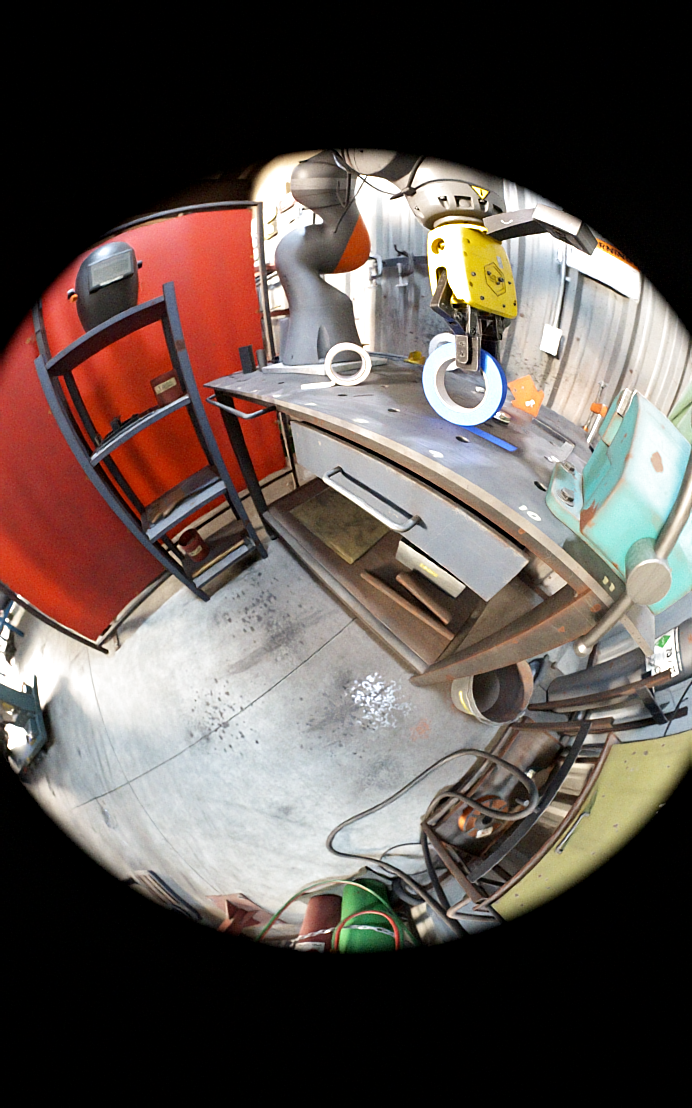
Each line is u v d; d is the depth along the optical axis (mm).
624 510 63
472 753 541
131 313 151
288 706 778
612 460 74
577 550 128
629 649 471
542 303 258
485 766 495
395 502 295
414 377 415
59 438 243
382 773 606
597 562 120
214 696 770
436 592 842
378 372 434
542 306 268
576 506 139
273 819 445
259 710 757
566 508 136
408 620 781
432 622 747
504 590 1069
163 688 747
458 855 228
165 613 988
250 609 1033
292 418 1983
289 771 604
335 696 810
